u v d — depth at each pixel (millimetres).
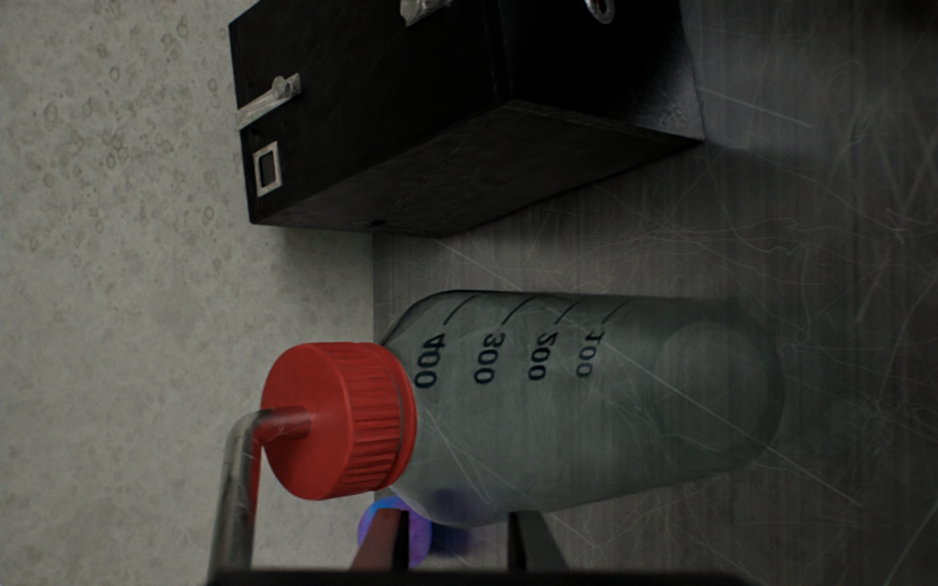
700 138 379
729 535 373
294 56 386
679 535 388
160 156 440
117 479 423
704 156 382
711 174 380
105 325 421
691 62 386
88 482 414
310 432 246
